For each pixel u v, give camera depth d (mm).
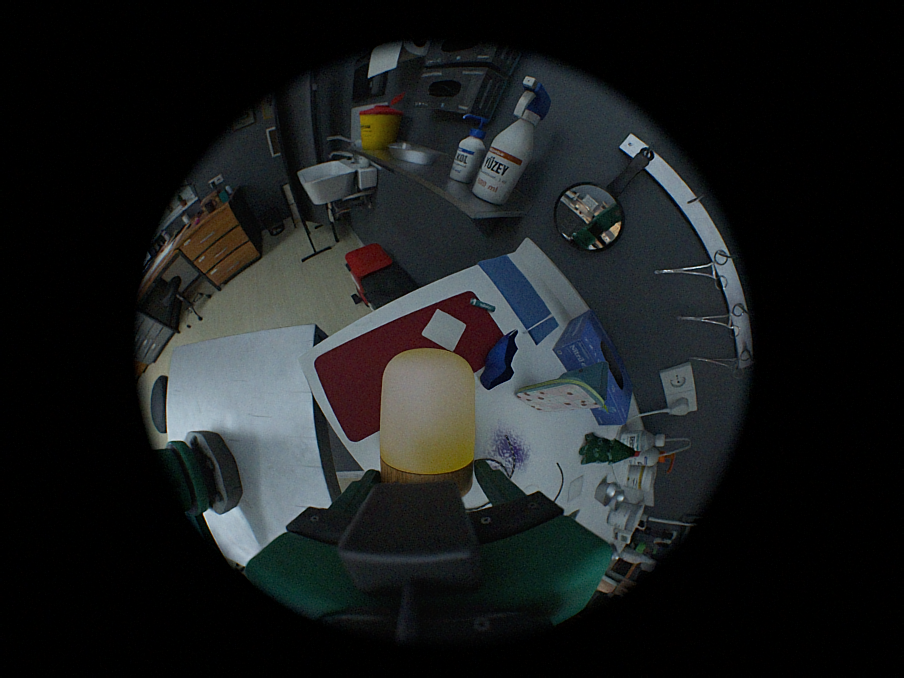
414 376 119
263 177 573
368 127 215
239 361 177
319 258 1189
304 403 203
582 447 226
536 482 191
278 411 183
